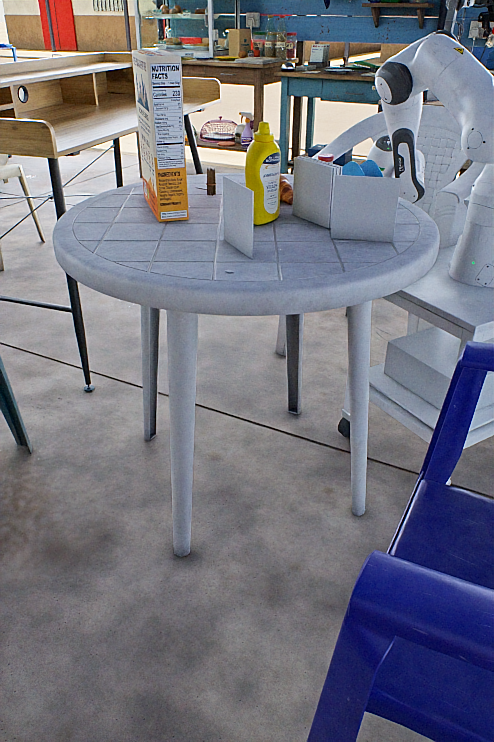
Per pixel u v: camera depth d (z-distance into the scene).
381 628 0.518
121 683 1.134
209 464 1.679
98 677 1.144
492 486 1.607
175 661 1.173
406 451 1.732
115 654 1.185
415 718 0.678
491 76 1.307
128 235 1.170
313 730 0.649
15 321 2.432
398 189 1.089
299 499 1.562
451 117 1.988
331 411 1.902
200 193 1.435
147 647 1.198
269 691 1.122
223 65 3.749
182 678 1.143
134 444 1.754
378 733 1.057
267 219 1.229
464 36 3.567
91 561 1.383
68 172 4.613
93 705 1.097
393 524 1.487
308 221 1.252
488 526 0.909
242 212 1.049
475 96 1.286
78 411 1.895
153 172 1.206
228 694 1.117
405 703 0.678
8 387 1.574
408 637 0.506
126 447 1.742
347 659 0.557
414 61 1.400
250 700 1.107
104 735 1.052
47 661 1.171
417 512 0.930
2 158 3.003
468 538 0.887
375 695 0.693
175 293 0.963
